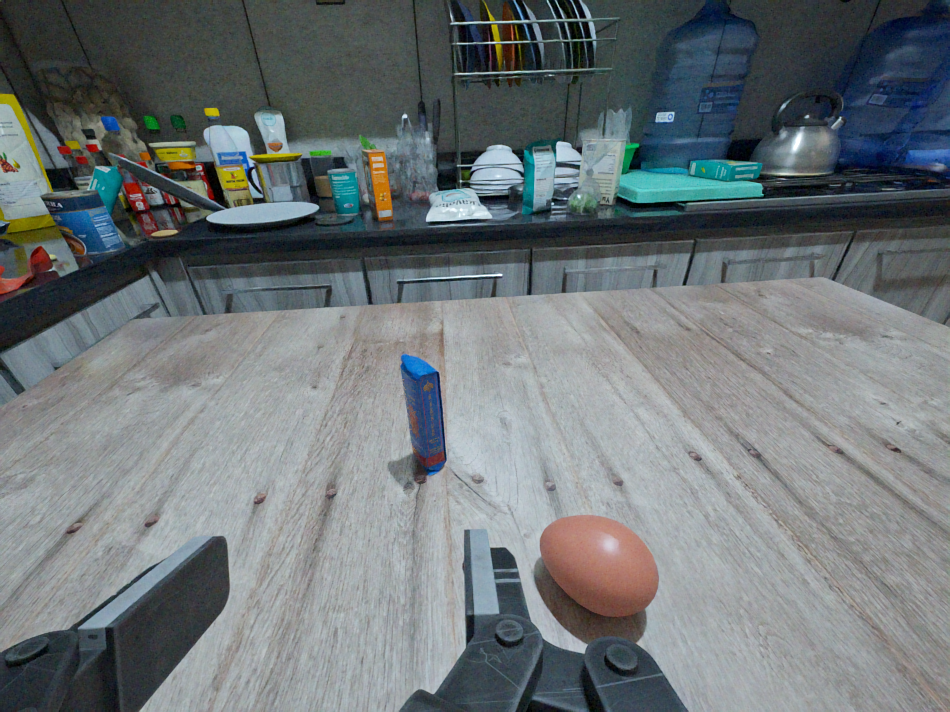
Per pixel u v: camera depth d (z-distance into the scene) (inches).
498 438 16.63
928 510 13.15
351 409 18.62
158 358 23.29
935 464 14.79
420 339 24.32
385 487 14.60
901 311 25.53
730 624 10.42
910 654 9.77
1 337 25.36
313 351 23.45
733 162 44.71
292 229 38.41
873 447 15.59
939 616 10.47
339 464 15.65
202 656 10.17
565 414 17.83
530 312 27.17
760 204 39.97
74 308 30.23
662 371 20.53
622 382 19.81
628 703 2.37
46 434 17.78
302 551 12.53
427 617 10.77
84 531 13.44
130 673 3.22
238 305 40.80
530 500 13.91
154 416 18.63
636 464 15.19
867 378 19.48
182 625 3.81
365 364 22.02
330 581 11.69
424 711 2.12
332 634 10.49
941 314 48.38
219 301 40.42
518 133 55.87
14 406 19.66
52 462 16.27
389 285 40.95
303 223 40.56
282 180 45.27
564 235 38.90
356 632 10.51
